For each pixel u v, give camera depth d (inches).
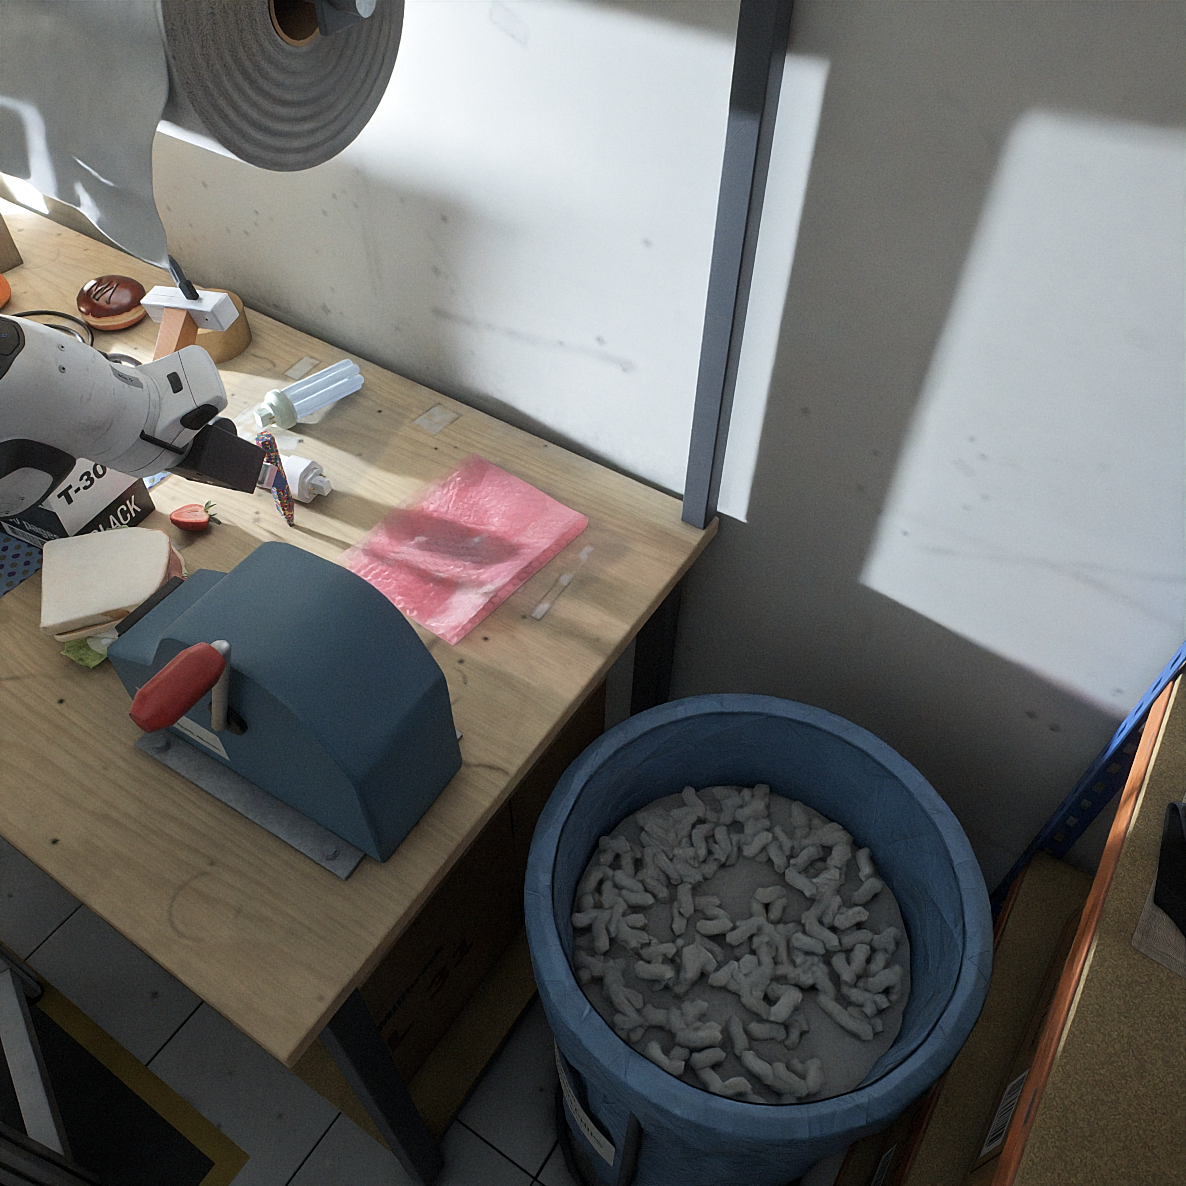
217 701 28.02
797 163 31.77
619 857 41.48
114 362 33.76
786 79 30.22
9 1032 56.57
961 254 30.70
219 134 29.36
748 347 37.59
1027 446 33.71
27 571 41.05
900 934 39.11
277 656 27.65
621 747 39.31
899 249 31.73
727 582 47.20
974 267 30.74
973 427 34.40
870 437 37.13
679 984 37.82
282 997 29.99
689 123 32.97
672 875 40.47
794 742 40.89
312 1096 59.80
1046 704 40.84
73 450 31.89
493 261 42.13
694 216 35.19
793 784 42.82
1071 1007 26.60
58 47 28.80
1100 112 26.12
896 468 37.38
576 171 36.76
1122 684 37.97
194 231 53.06
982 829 48.50
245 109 29.68
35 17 28.98
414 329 48.04
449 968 51.93
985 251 30.23
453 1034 56.36
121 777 34.84
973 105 27.75
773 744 41.22
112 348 51.21
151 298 35.46
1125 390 30.57
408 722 30.01
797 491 40.94
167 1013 62.85
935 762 47.21
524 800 50.61
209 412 33.70
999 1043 39.84
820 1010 37.50
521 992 57.95
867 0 27.52
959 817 48.90
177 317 34.83
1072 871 44.73
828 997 37.53
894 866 39.96
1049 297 30.04
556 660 38.44
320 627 28.43
